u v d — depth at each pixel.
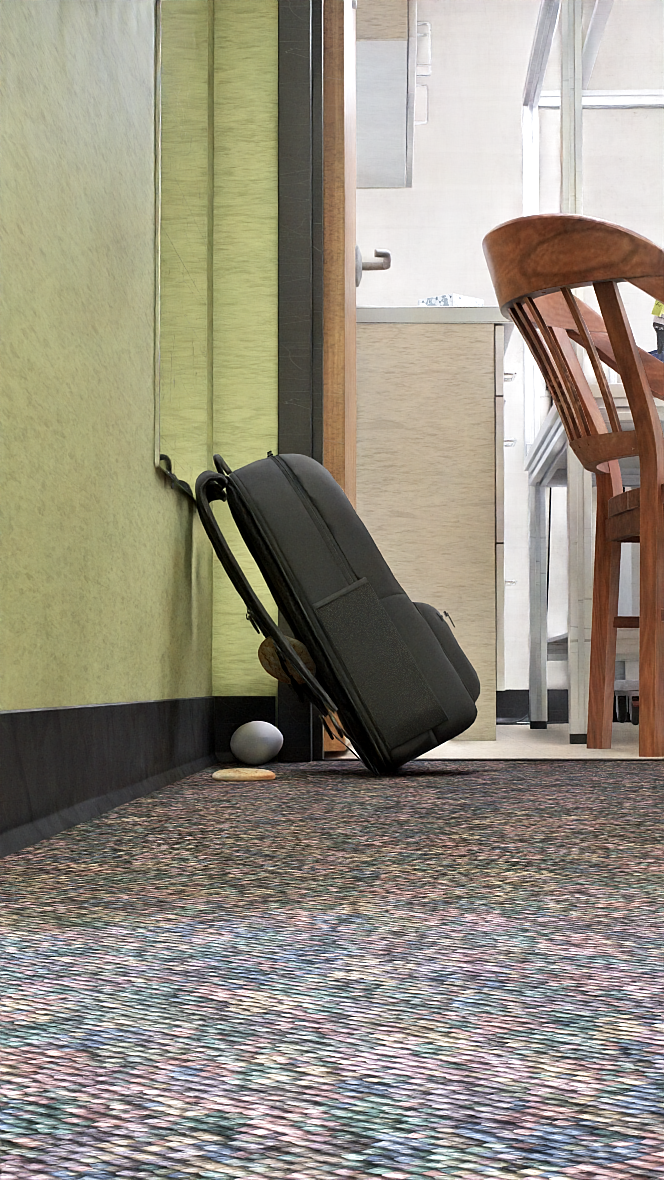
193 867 1.309
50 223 1.642
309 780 2.478
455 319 4.237
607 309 3.292
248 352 3.089
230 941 0.934
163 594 2.429
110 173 1.987
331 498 2.570
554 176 6.206
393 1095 0.585
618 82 6.213
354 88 4.018
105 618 1.946
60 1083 0.603
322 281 3.136
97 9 1.903
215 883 1.205
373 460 4.229
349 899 1.115
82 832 1.617
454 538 4.216
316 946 0.916
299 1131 0.538
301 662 2.576
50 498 1.639
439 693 2.552
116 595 2.023
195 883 1.205
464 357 4.232
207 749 2.940
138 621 2.194
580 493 3.976
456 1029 0.697
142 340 2.234
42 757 1.577
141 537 2.221
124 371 2.086
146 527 2.266
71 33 1.750
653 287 3.242
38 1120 0.552
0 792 1.409
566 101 3.993
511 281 3.417
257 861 1.353
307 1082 0.604
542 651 5.259
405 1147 0.520
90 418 1.854
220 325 3.093
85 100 1.828
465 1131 0.538
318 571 2.556
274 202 3.099
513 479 6.168
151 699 2.308
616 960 0.870
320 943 0.927
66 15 1.724
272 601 3.071
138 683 2.193
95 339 1.885
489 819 1.768
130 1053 0.652
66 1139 0.529
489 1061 0.638
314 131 3.146
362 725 2.564
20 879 1.230
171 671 2.513
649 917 1.029
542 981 0.808
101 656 1.919
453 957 0.879
